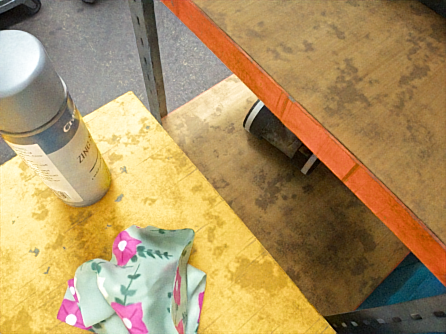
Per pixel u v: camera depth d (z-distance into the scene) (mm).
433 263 271
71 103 299
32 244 399
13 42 250
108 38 1904
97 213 420
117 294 332
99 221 416
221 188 669
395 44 336
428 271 587
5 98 234
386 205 279
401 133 292
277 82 308
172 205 430
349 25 343
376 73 319
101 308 351
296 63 318
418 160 282
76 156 332
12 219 410
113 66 1825
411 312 334
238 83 779
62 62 1816
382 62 325
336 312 586
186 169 452
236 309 384
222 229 421
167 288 373
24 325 362
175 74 1828
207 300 386
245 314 382
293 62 318
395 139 289
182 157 459
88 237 407
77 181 363
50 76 258
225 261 405
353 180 295
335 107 299
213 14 337
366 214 665
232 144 712
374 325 418
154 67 595
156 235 391
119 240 389
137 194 433
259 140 720
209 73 1845
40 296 376
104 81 1781
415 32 346
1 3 1796
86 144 341
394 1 364
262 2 349
